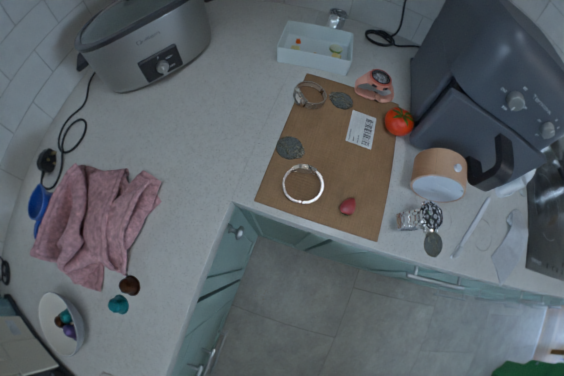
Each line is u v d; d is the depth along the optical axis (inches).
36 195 11.07
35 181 15.19
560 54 7.89
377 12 19.26
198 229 14.02
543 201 13.89
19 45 9.30
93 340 11.02
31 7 8.15
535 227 13.05
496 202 14.32
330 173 15.03
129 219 13.02
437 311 41.92
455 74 9.76
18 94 11.72
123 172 14.40
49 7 10.24
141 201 13.83
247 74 18.15
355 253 23.67
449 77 10.63
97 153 15.94
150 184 14.10
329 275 46.14
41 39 11.57
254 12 21.69
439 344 38.79
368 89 17.69
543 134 7.02
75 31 15.24
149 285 12.76
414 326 41.20
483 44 6.90
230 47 19.45
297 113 16.58
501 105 8.27
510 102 7.32
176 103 17.28
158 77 17.08
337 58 16.55
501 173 9.43
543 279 11.29
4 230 12.88
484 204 14.01
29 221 13.83
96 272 12.56
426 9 16.01
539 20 7.47
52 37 12.78
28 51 10.74
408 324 41.50
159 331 11.76
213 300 22.49
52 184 15.07
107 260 11.78
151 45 14.23
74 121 16.97
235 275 31.97
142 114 17.04
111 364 10.51
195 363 22.69
